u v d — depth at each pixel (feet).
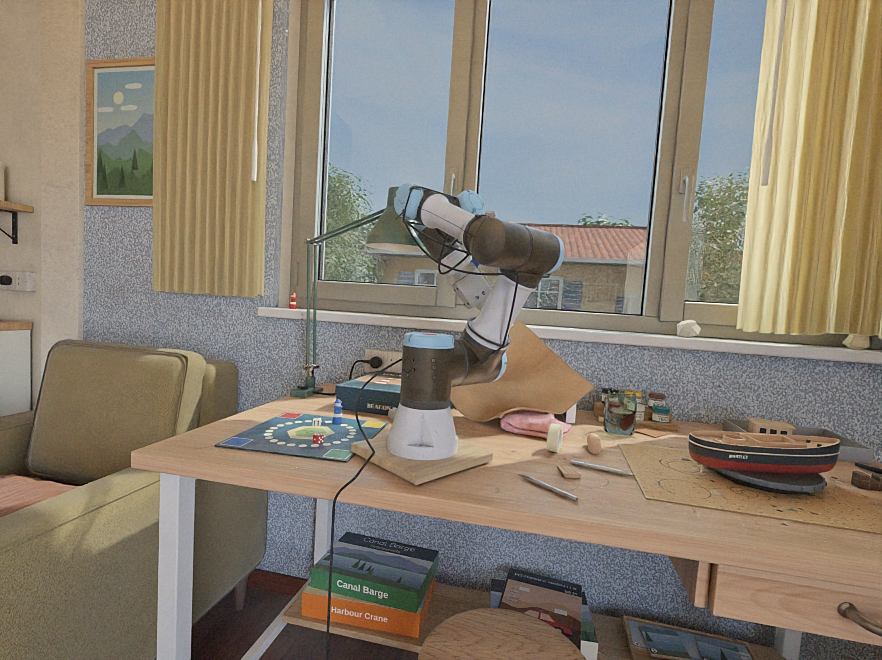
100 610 2.884
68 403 4.189
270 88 4.691
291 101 4.817
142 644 3.230
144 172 5.046
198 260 4.748
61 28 5.109
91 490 2.992
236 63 4.556
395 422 2.519
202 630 4.368
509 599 3.852
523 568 4.429
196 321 5.035
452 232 2.460
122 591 3.047
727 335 4.164
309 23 4.754
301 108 4.904
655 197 4.234
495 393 3.723
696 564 2.024
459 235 2.414
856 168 3.524
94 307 5.313
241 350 4.939
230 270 4.708
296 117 4.924
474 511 2.064
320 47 4.744
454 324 4.238
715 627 4.089
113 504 2.971
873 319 3.559
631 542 1.928
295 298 4.748
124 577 3.053
